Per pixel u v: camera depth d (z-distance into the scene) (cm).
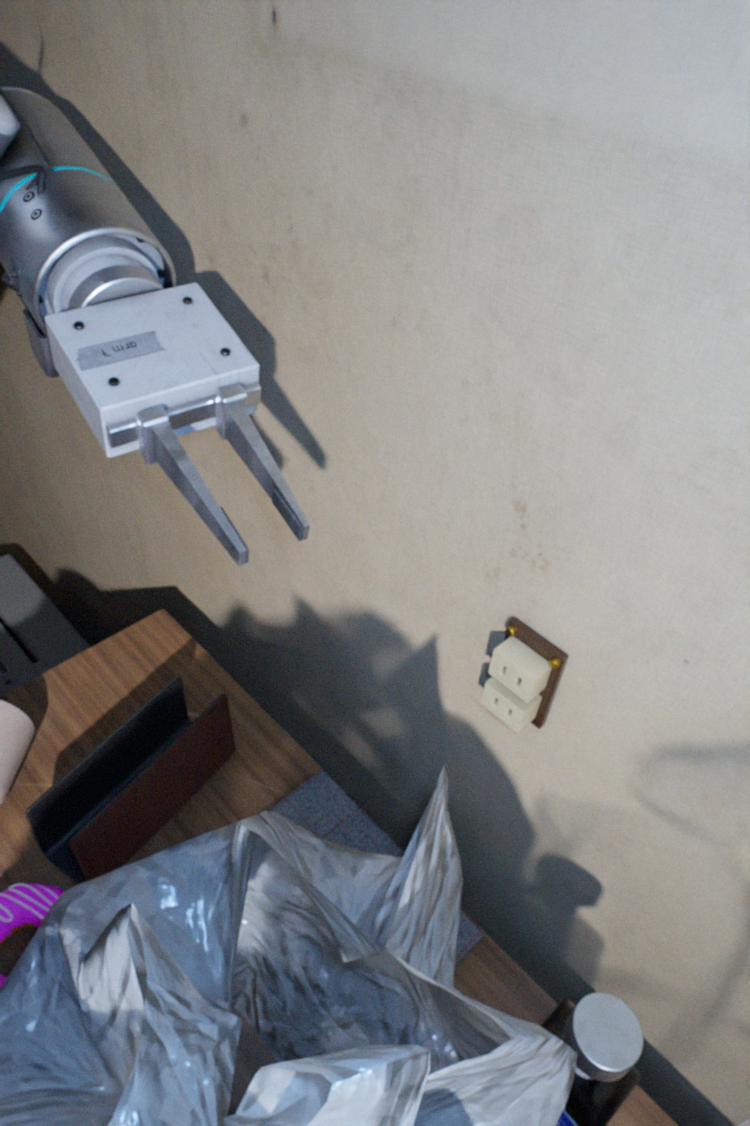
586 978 68.6
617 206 35.4
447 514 54.1
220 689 81.2
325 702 83.3
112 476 100.6
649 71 31.9
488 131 38.5
